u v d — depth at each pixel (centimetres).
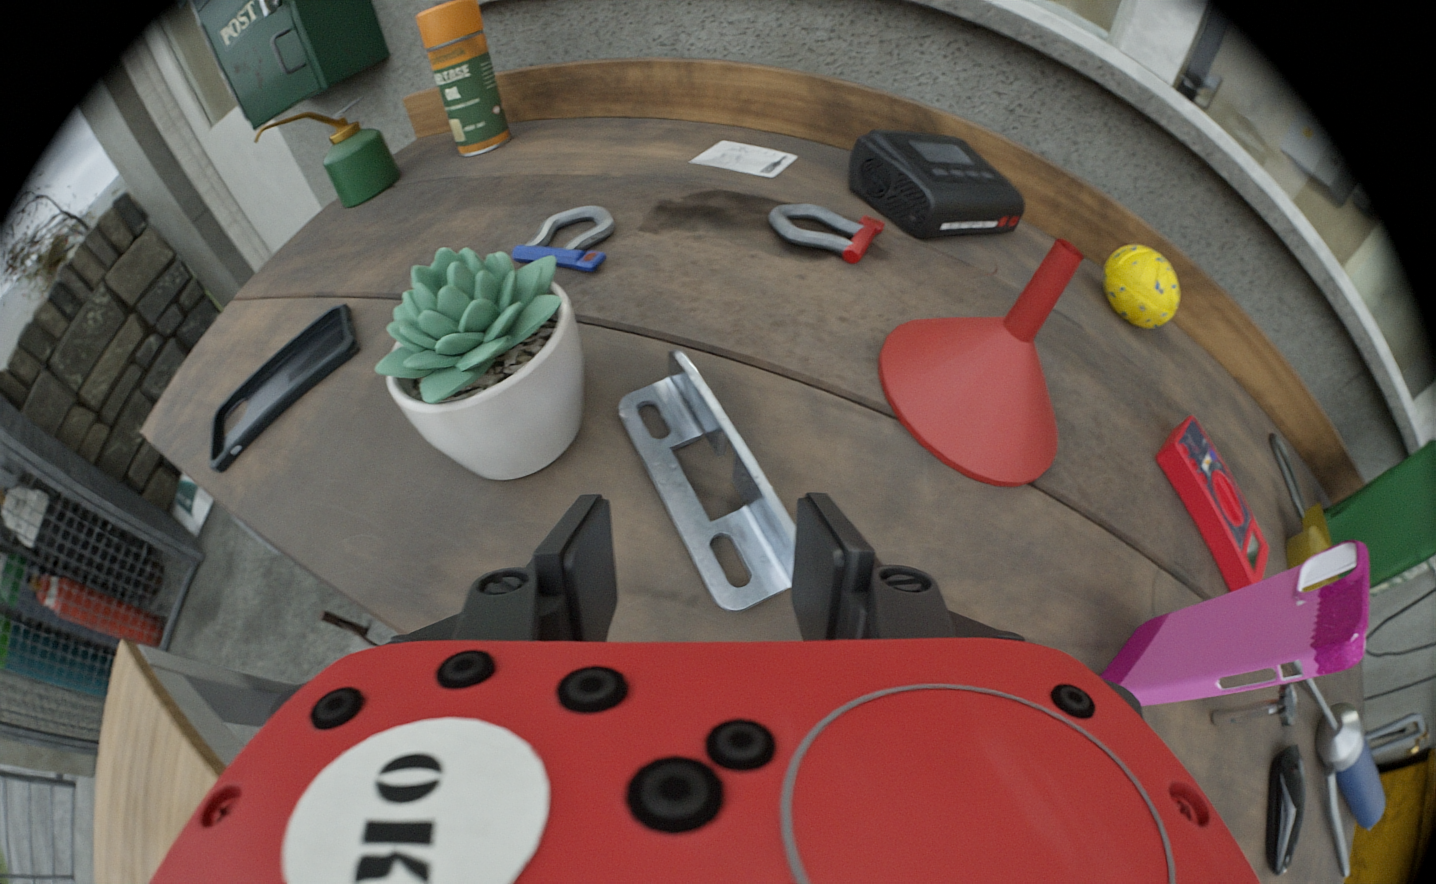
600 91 33.6
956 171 23.9
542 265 15.8
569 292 25.3
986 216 25.8
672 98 33.3
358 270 28.6
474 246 27.9
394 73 31.4
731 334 23.8
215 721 18.3
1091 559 19.6
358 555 20.1
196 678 21.1
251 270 96.4
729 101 32.2
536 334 17.2
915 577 7.9
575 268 26.1
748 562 19.2
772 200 29.0
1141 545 20.0
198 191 54.5
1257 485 22.0
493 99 29.7
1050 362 24.0
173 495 124.0
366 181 31.9
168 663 18.9
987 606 19.0
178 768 13.4
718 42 27.3
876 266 26.2
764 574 19.0
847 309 24.6
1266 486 22.1
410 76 32.5
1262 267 15.1
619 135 34.6
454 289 12.4
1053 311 26.3
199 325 105.2
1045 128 22.1
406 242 29.3
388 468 21.6
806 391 22.5
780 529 17.3
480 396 14.5
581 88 33.4
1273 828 12.4
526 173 32.4
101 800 11.8
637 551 19.9
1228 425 24.0
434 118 38.0
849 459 21.2
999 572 19.5
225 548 115.9
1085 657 18.1
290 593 110.2
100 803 11.7
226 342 28.0
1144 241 23.6
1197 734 16.3
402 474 21.4
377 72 30.5
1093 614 18.7
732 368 22.9
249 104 22.0
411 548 20.1
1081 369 24.1
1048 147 23.8
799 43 25.2
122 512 73.2
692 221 27.8
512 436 16.9
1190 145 11.2
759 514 18.8
